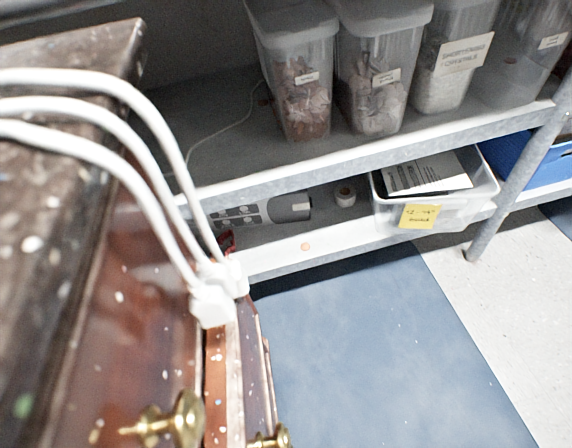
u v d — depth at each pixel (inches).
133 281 7.87
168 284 9.98
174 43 33.58
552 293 36.18
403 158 23.75
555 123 24.06
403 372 32.54
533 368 31.85
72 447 5.03
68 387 4.98
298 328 36.83
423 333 34.65
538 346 33.01
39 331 3.86
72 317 5.57
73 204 4.53
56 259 4.03
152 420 7.09
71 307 5.69
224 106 29.41
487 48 20.86
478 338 34.25
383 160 23.42
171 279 10.32
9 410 3.31
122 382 6.61
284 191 23.45
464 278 38.67
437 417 29.82
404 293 37.75
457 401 30.38
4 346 3.13
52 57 7.76
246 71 33.25
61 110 5.24
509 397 30.62
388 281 38.98
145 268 8.65
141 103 6.30
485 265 39.35
